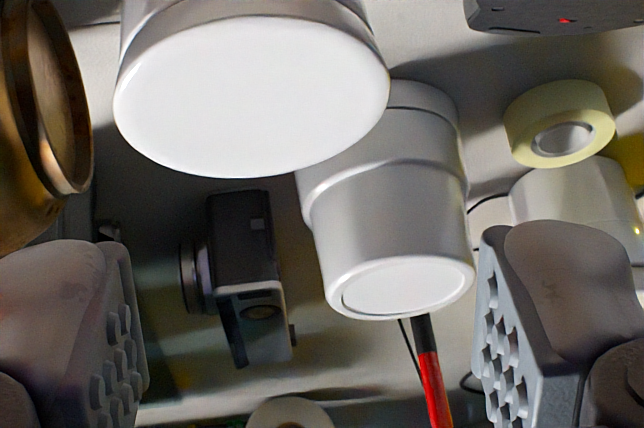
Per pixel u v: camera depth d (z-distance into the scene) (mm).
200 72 303
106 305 85
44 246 92
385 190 450
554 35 429
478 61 471
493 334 89
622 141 555
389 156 454
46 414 76
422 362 542
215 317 695
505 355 85
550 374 76
